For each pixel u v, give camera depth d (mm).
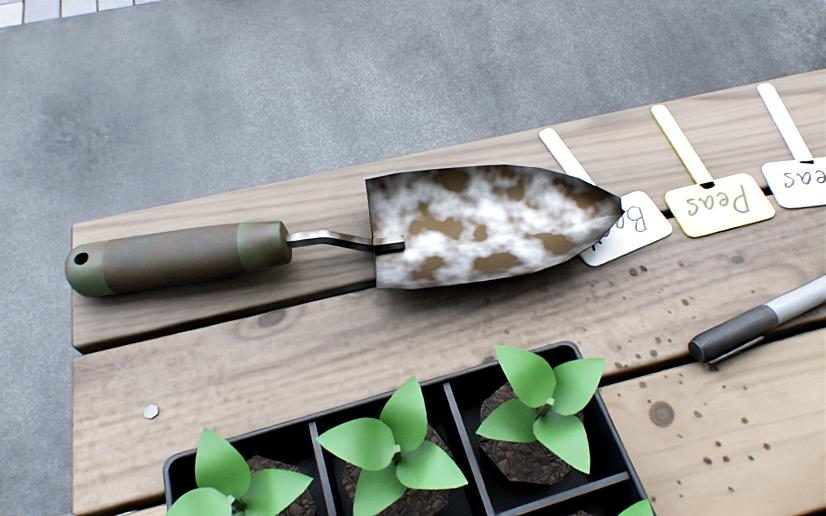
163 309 358
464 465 283
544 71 1700
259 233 343
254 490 238
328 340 349
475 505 282
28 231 1441
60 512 1144
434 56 1727
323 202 395
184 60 1715
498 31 1777
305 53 1730
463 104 1640
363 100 1645
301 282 367
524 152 415
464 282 340
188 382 337
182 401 332
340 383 337
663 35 1772
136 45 1743
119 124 1601
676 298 363
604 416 274
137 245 346
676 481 313
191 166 1536
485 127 1601
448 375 282
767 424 327
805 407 331
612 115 432
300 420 272
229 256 342
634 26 1789
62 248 1420
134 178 1517
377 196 378
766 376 340
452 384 289
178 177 1519
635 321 355
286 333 351
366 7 1825
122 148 1563
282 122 1607
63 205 1477
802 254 378
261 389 335
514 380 238
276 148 1565
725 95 441
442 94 1657
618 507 285
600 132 424
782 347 348
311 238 351
